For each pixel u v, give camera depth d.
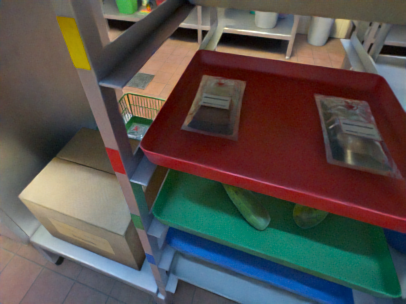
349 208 0.241
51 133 0.695
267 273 0.463
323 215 0.366
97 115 0.237
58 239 0.671
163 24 0.318
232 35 2.273
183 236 0.516
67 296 0.735
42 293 0.741
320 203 0.251
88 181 0.583
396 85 0.574
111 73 0.222
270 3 0.340
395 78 0.597
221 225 0.393
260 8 0.350
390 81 0.587
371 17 0.313
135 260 0.568
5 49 0.535
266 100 0.419
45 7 0.615
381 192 0.281
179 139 0.348
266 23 1.871
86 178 0.589
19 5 0.550
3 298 0.732
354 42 0.589
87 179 0.587
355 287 0.314
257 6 0.349
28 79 0.599
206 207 0.417
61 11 0.175
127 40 0.246
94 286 0.754
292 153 0.327
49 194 0.556
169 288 0.564
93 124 0.875
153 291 0.579
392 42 1.641
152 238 0.418
